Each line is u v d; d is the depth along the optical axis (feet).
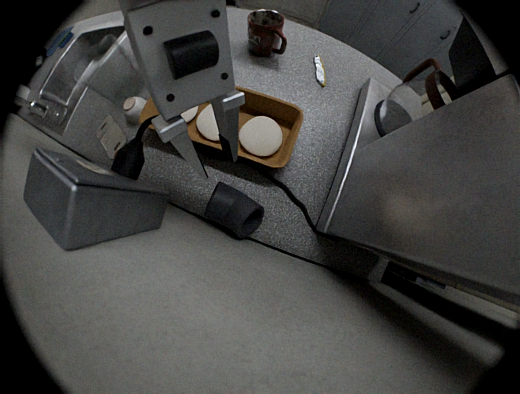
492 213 0.166
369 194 0.672
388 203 0.533
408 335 0.390
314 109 1.118
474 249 0.191
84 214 0.210
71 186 0.174
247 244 0.967
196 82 0.324
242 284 0.458
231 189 0.905
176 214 0.897
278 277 0.633
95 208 0.237
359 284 1.003
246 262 0.659
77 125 0.923
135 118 0.935
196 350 0.179
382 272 1.183
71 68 1.070
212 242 0.721
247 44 1.066
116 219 0.312
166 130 0.362
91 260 0.213
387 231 0.490
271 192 1.096
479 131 0.209
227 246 0.762
